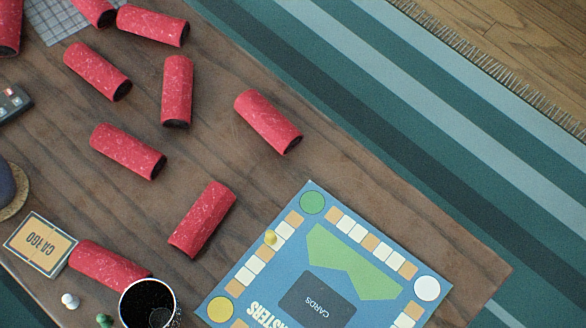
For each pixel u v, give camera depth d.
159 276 1.012
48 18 1.187
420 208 1.047
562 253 1.486
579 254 1.485
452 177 1.557
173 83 1.090
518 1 1.745
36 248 1.014
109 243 1.032
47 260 1.007
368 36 1.704
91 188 1.066
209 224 1.008
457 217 1.520
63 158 1.087
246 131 1.101
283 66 1.674
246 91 1.085
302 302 0.991
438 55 1.680
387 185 1.062
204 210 1.007
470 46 1.696
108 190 1.065
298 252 1.020
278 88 1.130
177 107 1.073
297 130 1.064
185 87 1.094
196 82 1.136
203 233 1.004
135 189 1.065
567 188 1.543
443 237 1.029
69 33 1.174
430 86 1.647
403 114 1.620
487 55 1.685
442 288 0.996
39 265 1.004
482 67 1.669
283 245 1.024
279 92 1.127
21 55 1.161
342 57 1.682
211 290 1.003
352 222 1.036
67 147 1.094
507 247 1.493
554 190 1.542
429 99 1.634
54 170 1.079
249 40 1.704
